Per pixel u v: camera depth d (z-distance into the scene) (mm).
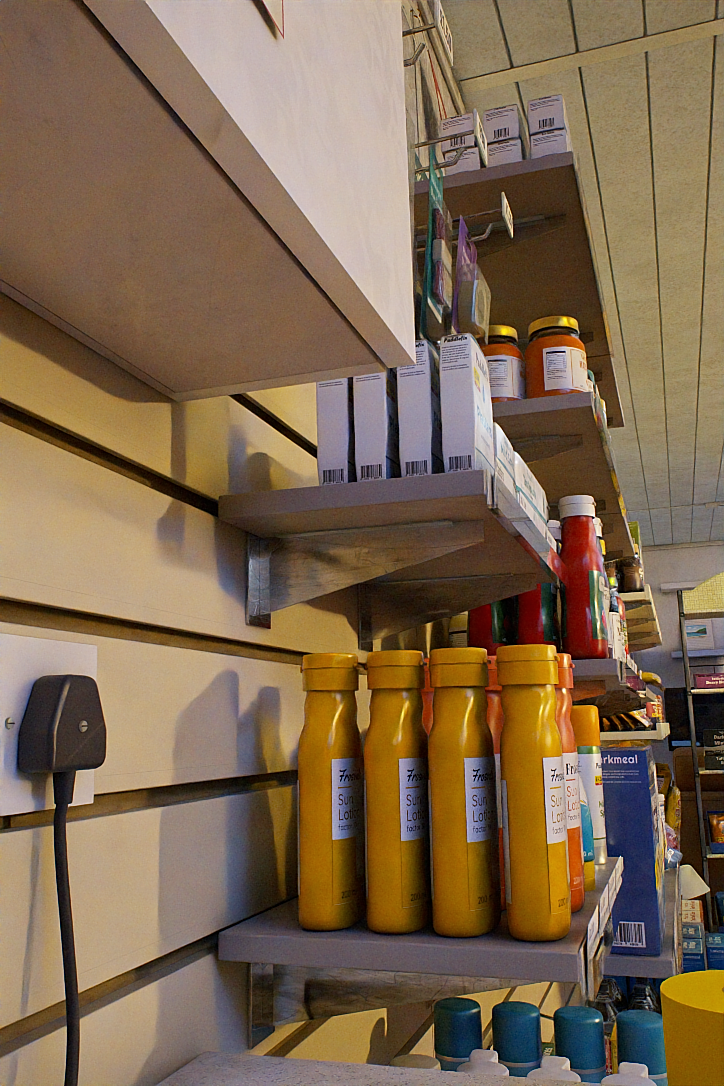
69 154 371
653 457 4640
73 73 326
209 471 694
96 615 548
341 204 478
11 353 490
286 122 411
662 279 2776
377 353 581
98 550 549
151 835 577
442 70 1820
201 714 650
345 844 644
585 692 1123
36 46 313
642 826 987
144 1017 553
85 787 517
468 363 665
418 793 643
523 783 604
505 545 810
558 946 579
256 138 376
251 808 711
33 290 483
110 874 533
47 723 463
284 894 755
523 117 2019
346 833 647
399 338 566
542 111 1177
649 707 2958
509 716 627
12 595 474
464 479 636
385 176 568
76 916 500
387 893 619
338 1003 677
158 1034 565
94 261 455
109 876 532
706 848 4553
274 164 393
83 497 540
